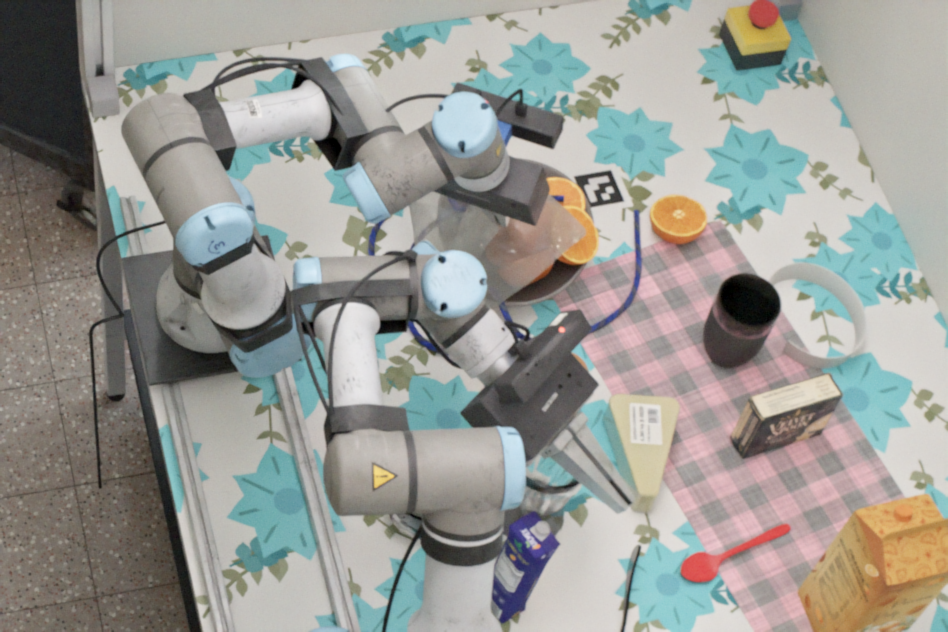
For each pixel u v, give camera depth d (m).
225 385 2.173
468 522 1.654
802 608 2.013
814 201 2.308
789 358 2.184
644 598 2.024
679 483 2.097
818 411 2.065
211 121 1.828
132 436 3.046
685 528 2.069
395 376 2.177
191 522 2.072
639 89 2.405
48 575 2.916
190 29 2.392
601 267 2.255
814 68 2.425
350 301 1.748
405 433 1.660
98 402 3.080
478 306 1.858
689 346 2.194
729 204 2.306
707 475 2.102
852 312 2.210
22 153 3.159
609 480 1.878
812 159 2.344
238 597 2.031
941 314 2.410
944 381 2.167
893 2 2.203
